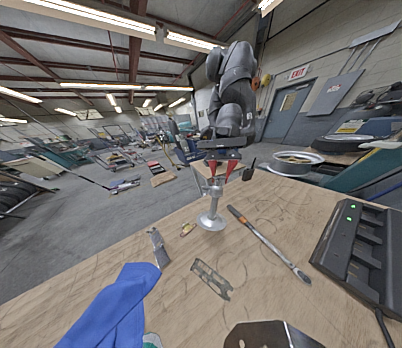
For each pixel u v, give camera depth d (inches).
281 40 86.57
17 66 121.01
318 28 71.75
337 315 7.16
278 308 7.70
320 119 96.15
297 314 7.38
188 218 16.01
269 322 7.18
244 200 17.96
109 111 289.07
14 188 67.26
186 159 90.69
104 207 63.01
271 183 21.31
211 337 7.00
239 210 16.18
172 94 264.91
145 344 6.78
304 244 11.11
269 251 10.93
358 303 7.48
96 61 130.42
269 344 6.50
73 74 150.06
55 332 7.97
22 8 44.37
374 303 6.79
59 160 141.27
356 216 11.65
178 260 11.21
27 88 171.66
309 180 34.46
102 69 144.61
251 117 13.26
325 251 9.23
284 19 79.70
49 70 129.12
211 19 96.52
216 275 9.76
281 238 11.90
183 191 67.84
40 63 115.90
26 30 85.47
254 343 6.59
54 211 65.60
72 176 123.30
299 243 11.25
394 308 6.15
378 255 8.73
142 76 182.53
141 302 8.77
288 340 6.54
